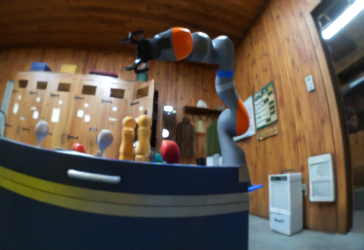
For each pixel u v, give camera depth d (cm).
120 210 34.1
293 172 174.0
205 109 369.8
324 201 123.2
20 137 215.3
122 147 48.5
